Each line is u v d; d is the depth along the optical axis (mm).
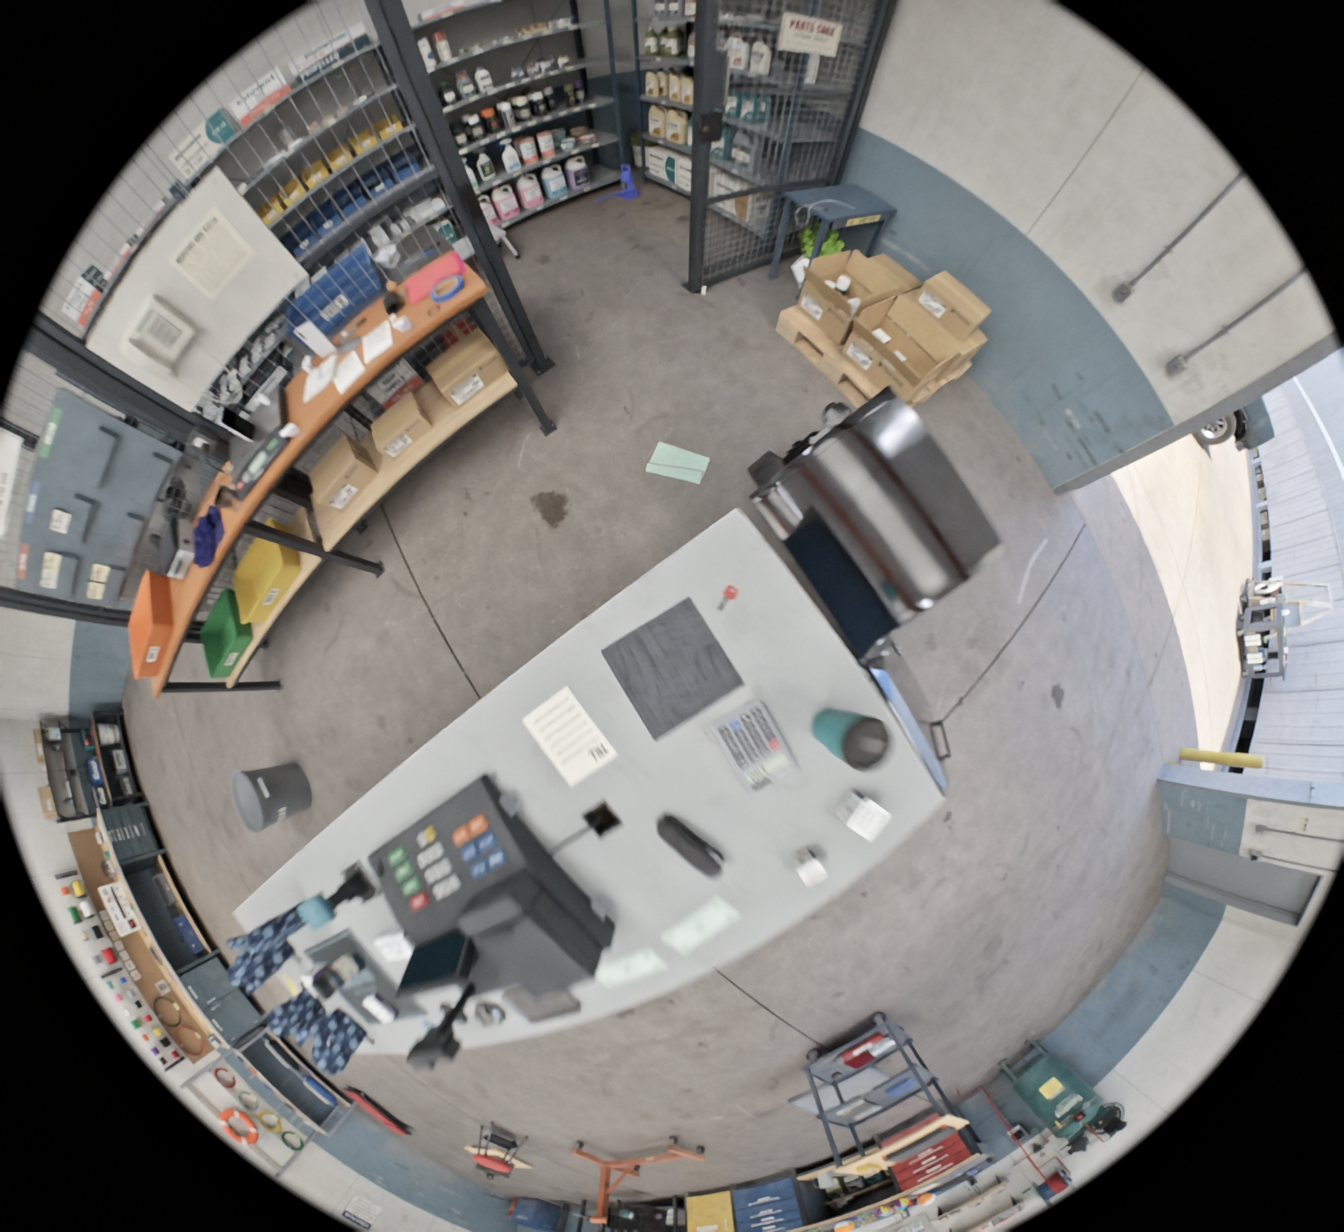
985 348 1580
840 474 938
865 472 909
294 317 806
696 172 1058
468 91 720
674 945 620
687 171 1721
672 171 1802
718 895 638
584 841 651
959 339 1386
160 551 607
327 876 611
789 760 656
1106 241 517
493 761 668
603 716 682
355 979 555
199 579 727
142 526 530
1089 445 1325
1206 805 896
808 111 1040
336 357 815
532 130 1404
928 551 876
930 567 881
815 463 960
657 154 1713
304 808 1411
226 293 375
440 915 542
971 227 1066
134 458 377
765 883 641
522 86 975
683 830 649
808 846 652
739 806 663
